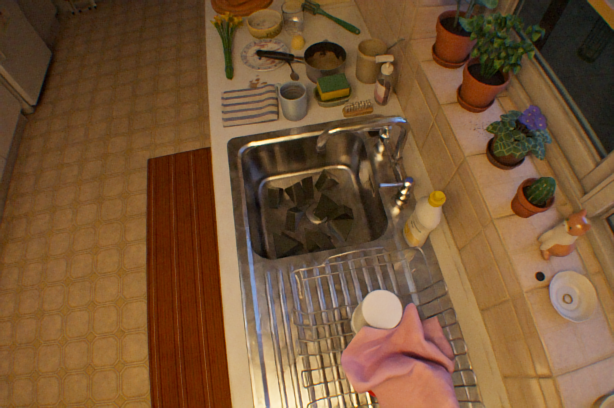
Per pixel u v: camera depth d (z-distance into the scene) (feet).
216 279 5.859
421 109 3.041
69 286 5.918
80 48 8.860
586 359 1.816
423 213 2.379
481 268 2.490
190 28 8.869
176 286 5.834
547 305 1.968
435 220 2.351
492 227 2.253
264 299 2.730
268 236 3.529
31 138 7.518
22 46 7.127
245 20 4.239
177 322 5.570
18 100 7.301
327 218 3.576
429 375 1.929
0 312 5.736
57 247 6.264
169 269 5.972
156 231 6.300
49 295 5.856
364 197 3.591
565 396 1.739
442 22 2.667
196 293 5.768
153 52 8.526
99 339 5.498
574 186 2.176
